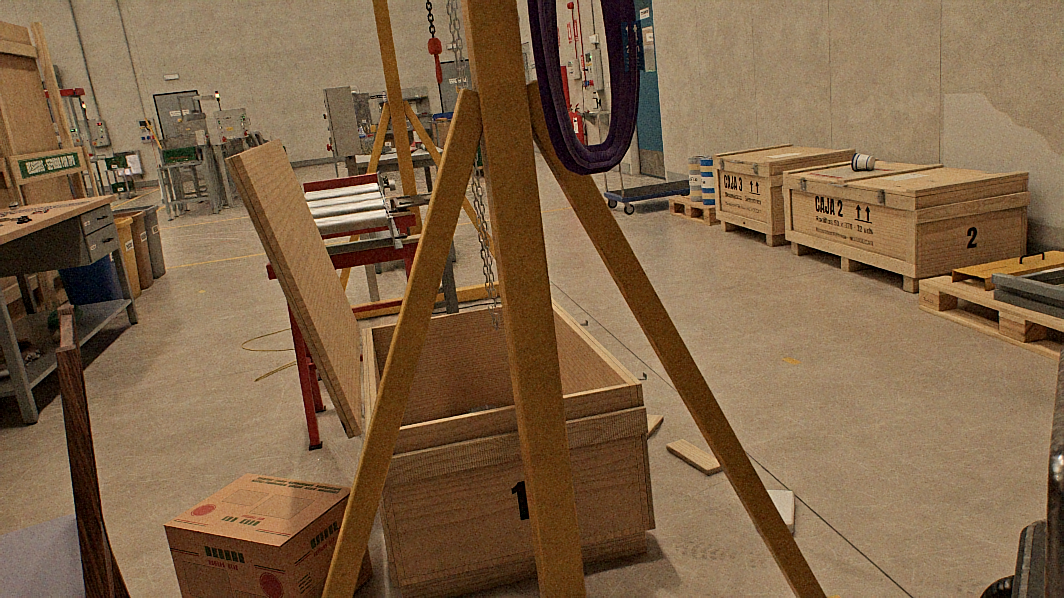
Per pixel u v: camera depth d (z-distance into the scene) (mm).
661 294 4795
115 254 5558
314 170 18799
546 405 1503
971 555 2061
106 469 3256
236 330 5176
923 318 3834
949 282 3843
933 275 4228
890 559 2082
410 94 20736
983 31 4428
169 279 7238
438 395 3003
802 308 4206
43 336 4842
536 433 1511
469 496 2046
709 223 6655
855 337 3693
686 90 8425
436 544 2056
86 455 1424
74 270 5888
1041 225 4260
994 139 4474
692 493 2516
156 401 4001
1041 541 1596
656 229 6786
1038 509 2222
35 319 5345
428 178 7553
